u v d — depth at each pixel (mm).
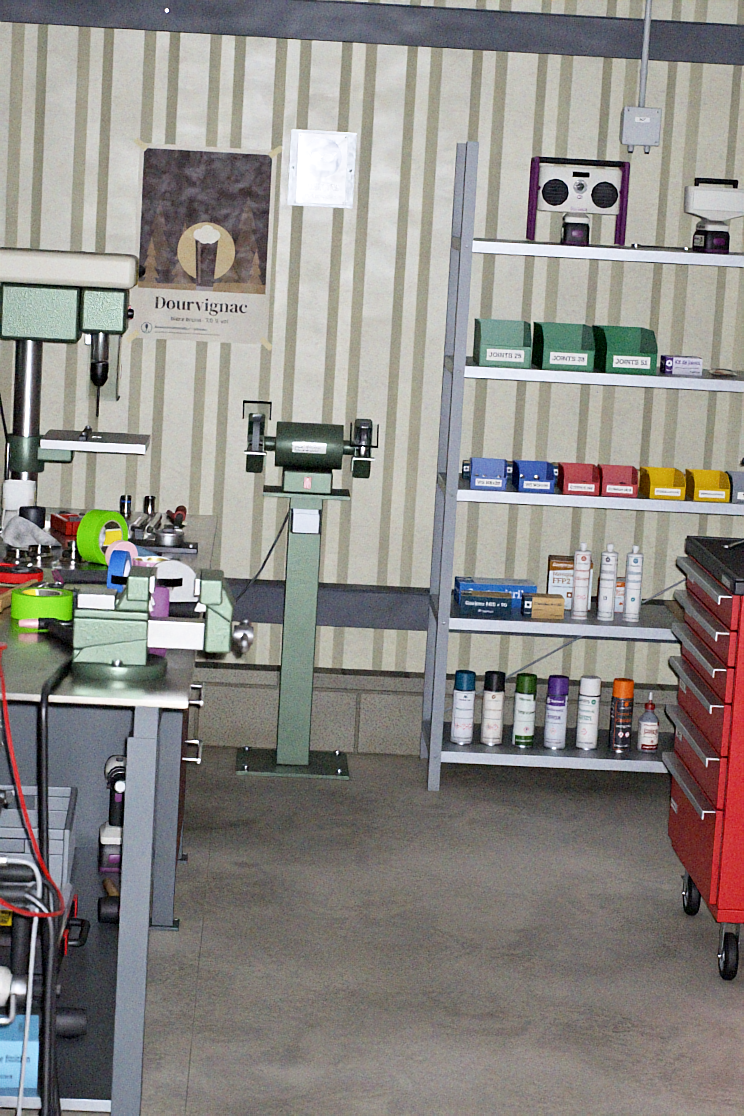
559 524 8209
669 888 6806
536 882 6790
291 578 7836
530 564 8255
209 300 8071
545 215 8107
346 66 8002
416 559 8210
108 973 5203
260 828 7186
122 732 6167
